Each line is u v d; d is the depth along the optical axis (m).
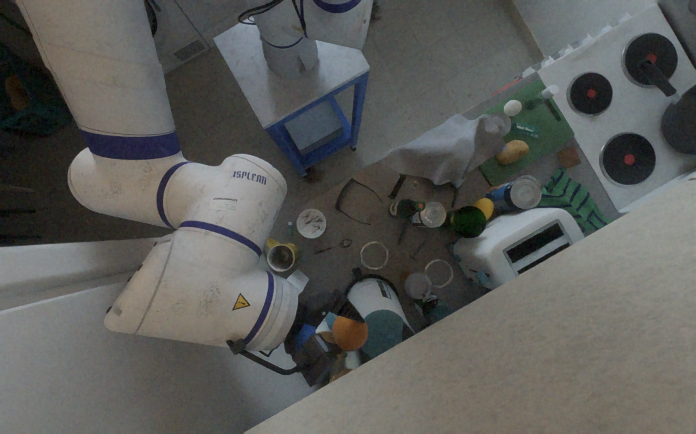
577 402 0.105
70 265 0.236
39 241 1.617
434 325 0.216
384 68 1.617
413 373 0.174
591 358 0.119
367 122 1.617
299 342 0.288
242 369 0.380
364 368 0.211
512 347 0.150
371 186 0.707
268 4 0.531
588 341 0.128
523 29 1.596
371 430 0.148
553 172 0.707
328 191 0.707
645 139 0.717
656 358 0.105
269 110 0.780
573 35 1.388
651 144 0.725
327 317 0.529
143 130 0.232
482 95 1.617
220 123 1.617
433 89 1.617
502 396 0.125
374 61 1.617
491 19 1.617
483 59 1.617
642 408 0.093
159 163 0.256
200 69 1.617
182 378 0.280
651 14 0.725
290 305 0.273
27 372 0.174
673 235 0.165
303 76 0.780
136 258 0.309
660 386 0.096
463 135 0.615
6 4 1.016
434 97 1.617
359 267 0.707
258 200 0.268
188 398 0.274
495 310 0.191
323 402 0.198
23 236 1.534
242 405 0.341
